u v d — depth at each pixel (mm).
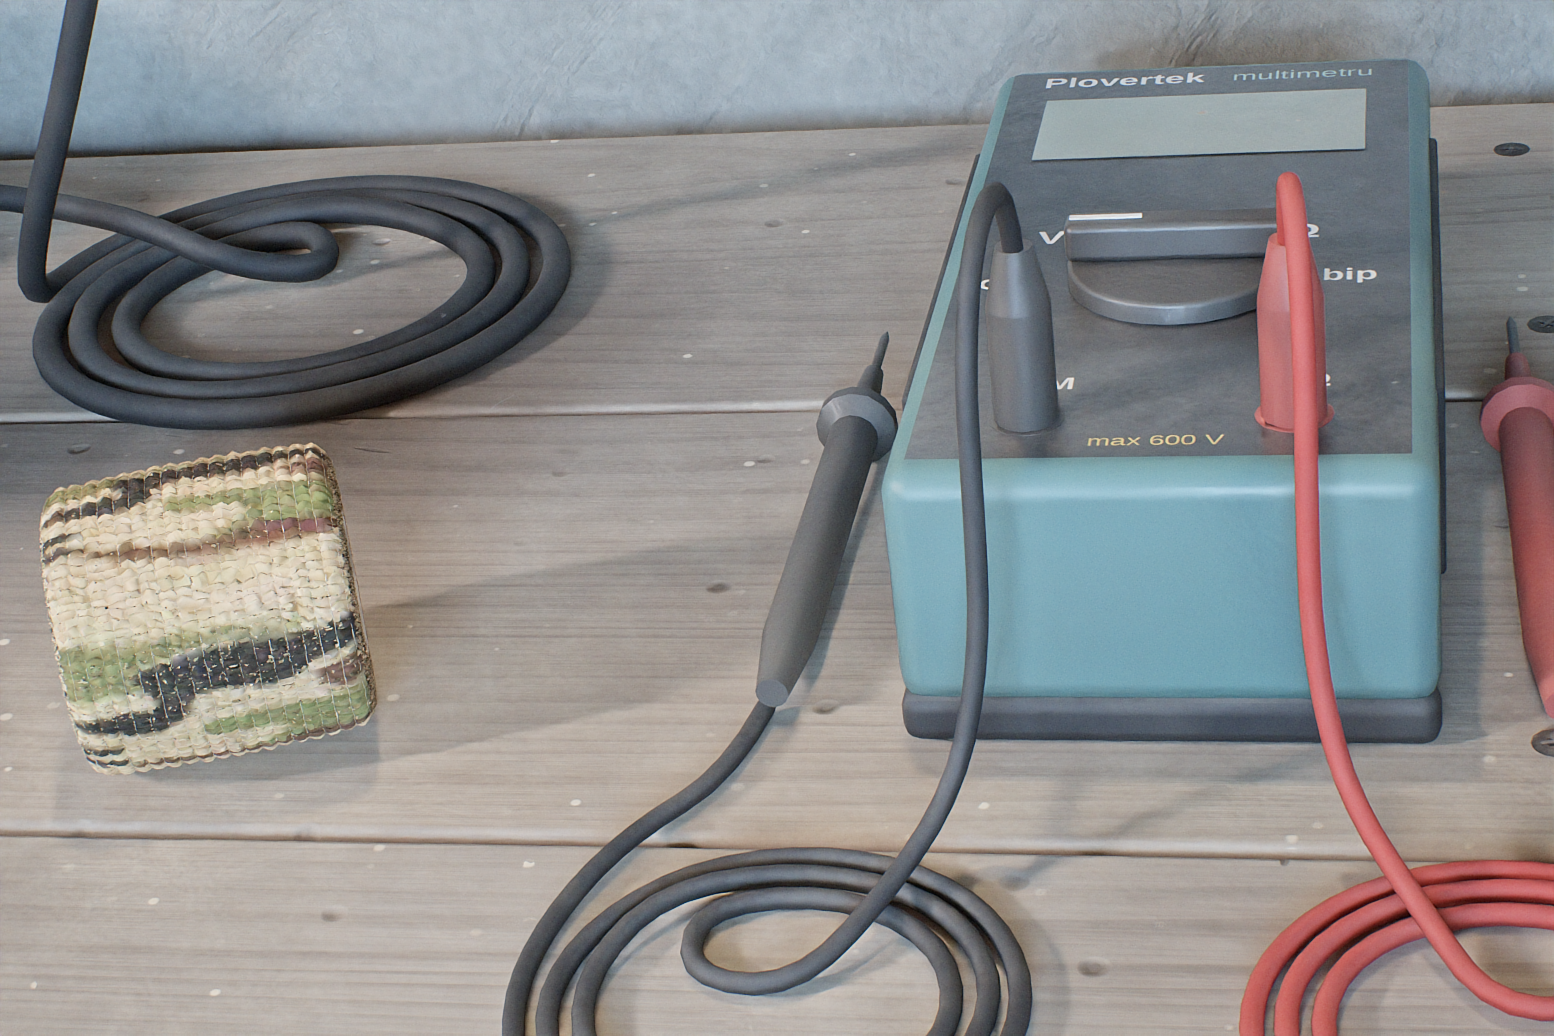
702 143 746
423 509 594
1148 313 510
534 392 634
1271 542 468
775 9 762
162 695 495
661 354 643
